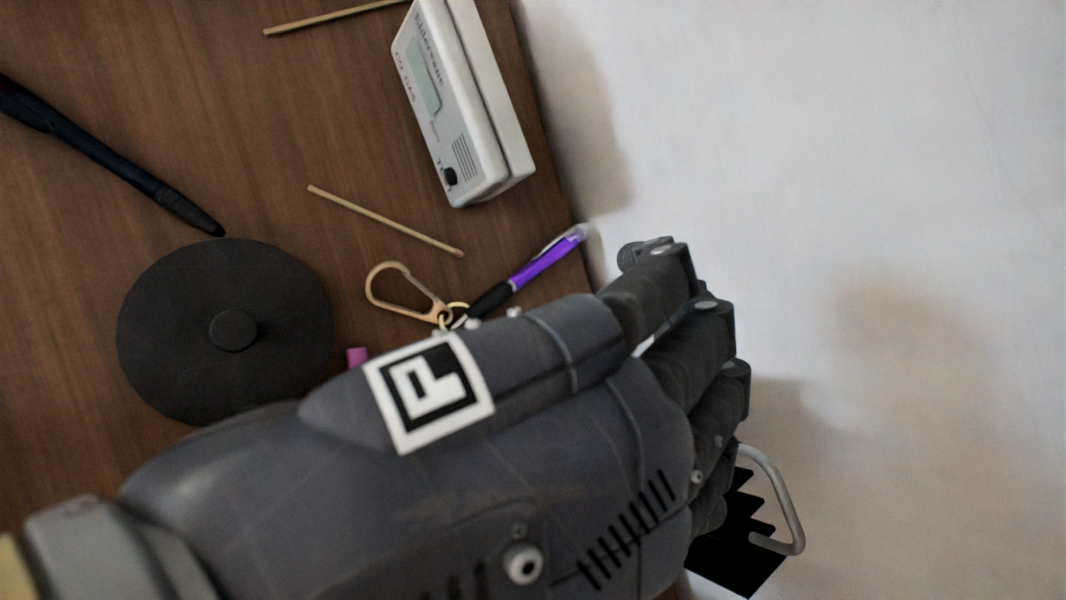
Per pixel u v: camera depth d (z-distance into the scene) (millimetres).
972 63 202
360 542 80
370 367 96
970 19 199
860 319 264
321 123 336
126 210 285
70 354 269
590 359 104
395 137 358
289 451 83
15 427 258
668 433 110
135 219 287
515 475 94
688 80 310
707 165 316
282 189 322
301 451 83
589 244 434
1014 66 193
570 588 103
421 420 90
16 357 260
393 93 360
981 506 242
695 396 128
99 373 274
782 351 307
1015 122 197
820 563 326
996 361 222
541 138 413
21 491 257
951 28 205
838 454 295
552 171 415
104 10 289
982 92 202
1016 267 208
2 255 261
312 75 336
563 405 103
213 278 287
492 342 100
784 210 282
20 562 67
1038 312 206
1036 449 219
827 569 323
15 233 264
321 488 82
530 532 94
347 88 346
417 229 360
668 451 111
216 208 305
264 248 301
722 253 324
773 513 347
